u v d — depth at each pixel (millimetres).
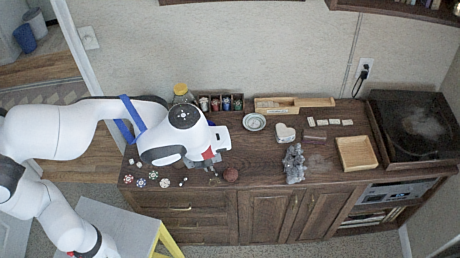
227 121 1309
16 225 1704
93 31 1087
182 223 1423
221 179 1139
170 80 1313
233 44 1157
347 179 1093
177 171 1173
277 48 1164
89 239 872
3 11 2927
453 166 1068
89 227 883
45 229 705
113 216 1121
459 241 1171
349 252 1664
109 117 690
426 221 1383
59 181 2122
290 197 1186
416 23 991
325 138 1173
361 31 1064
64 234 686
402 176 1073
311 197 1153
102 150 2278
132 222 1103
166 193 1168
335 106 1322
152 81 1317
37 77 2995
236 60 1221
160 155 683
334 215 1346
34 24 3350
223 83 1325
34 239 1825
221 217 1356
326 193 1172
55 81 2892
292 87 1331
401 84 1269
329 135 1226
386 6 723
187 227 1377
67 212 736
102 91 1363
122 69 1258
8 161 455
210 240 1618
